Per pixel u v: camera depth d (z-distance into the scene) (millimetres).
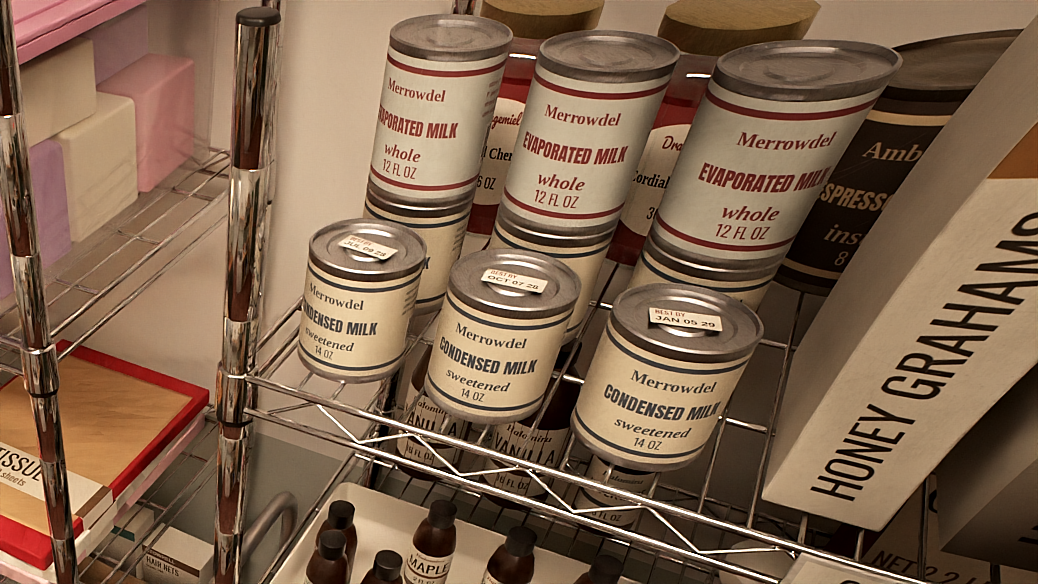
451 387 579
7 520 1012
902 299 434
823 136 494
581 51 555
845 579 489
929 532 758
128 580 1443
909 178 532
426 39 584
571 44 562
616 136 540
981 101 482
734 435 945
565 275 555
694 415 514
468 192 625
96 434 1121
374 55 914
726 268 545
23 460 1088
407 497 1225
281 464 1314
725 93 505
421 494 1209
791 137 494
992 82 486
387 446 1143
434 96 575
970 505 481
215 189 1103
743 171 512
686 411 512
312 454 1270
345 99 955
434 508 817
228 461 691
